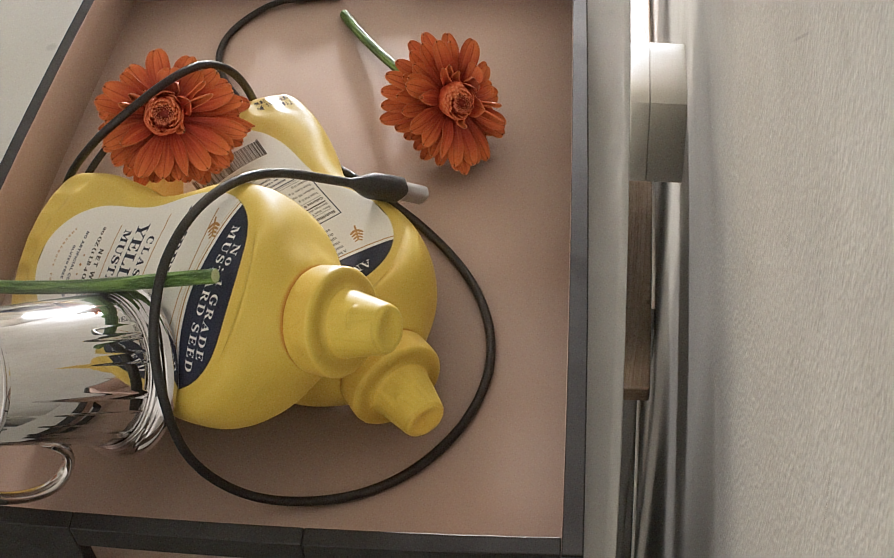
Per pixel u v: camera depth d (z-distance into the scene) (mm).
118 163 560
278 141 577
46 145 650
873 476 238
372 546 447
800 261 350
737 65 544
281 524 505
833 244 297
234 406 467
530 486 511
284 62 719
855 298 267
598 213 629
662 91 914
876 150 249
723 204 600
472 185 636
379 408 505
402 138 665
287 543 450
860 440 253
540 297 582
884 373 234
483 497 509
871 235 252
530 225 614
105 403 454
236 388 461
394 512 507
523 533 496
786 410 363
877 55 247
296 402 533
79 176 548
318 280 450
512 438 528
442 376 553
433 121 619
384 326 449
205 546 456
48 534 463
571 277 531
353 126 674
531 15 736
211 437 538
